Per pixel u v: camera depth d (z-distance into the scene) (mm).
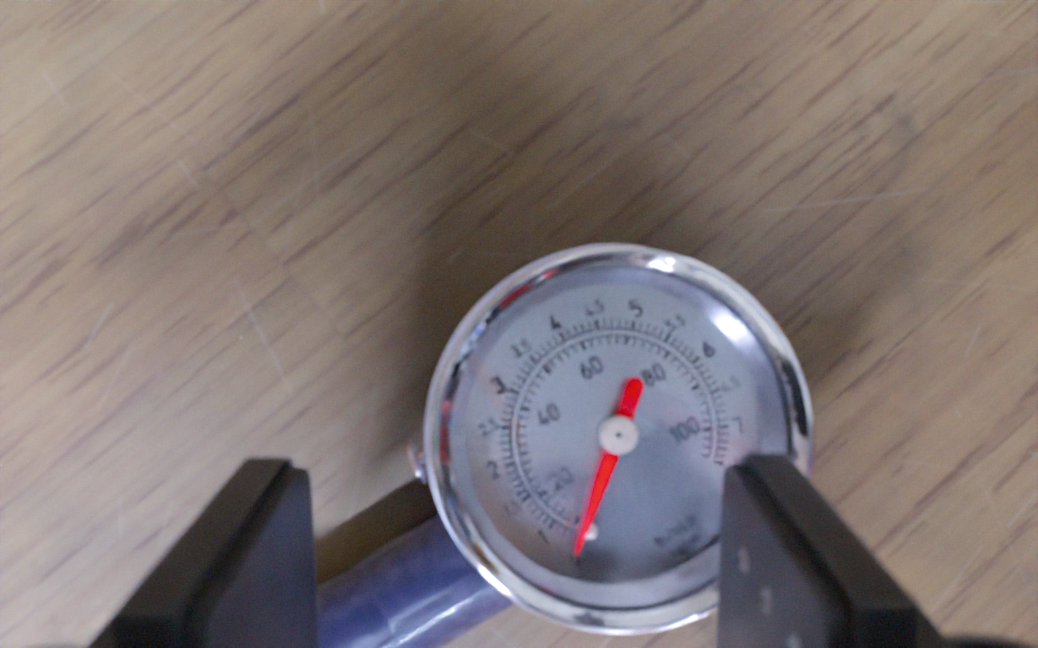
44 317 143
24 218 143
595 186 151
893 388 155
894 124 156
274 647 93
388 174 148
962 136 157
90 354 144
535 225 150
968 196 157
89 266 144
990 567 155
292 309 146
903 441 155
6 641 141
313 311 147
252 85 147
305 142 147
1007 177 157
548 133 151
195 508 144
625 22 152
